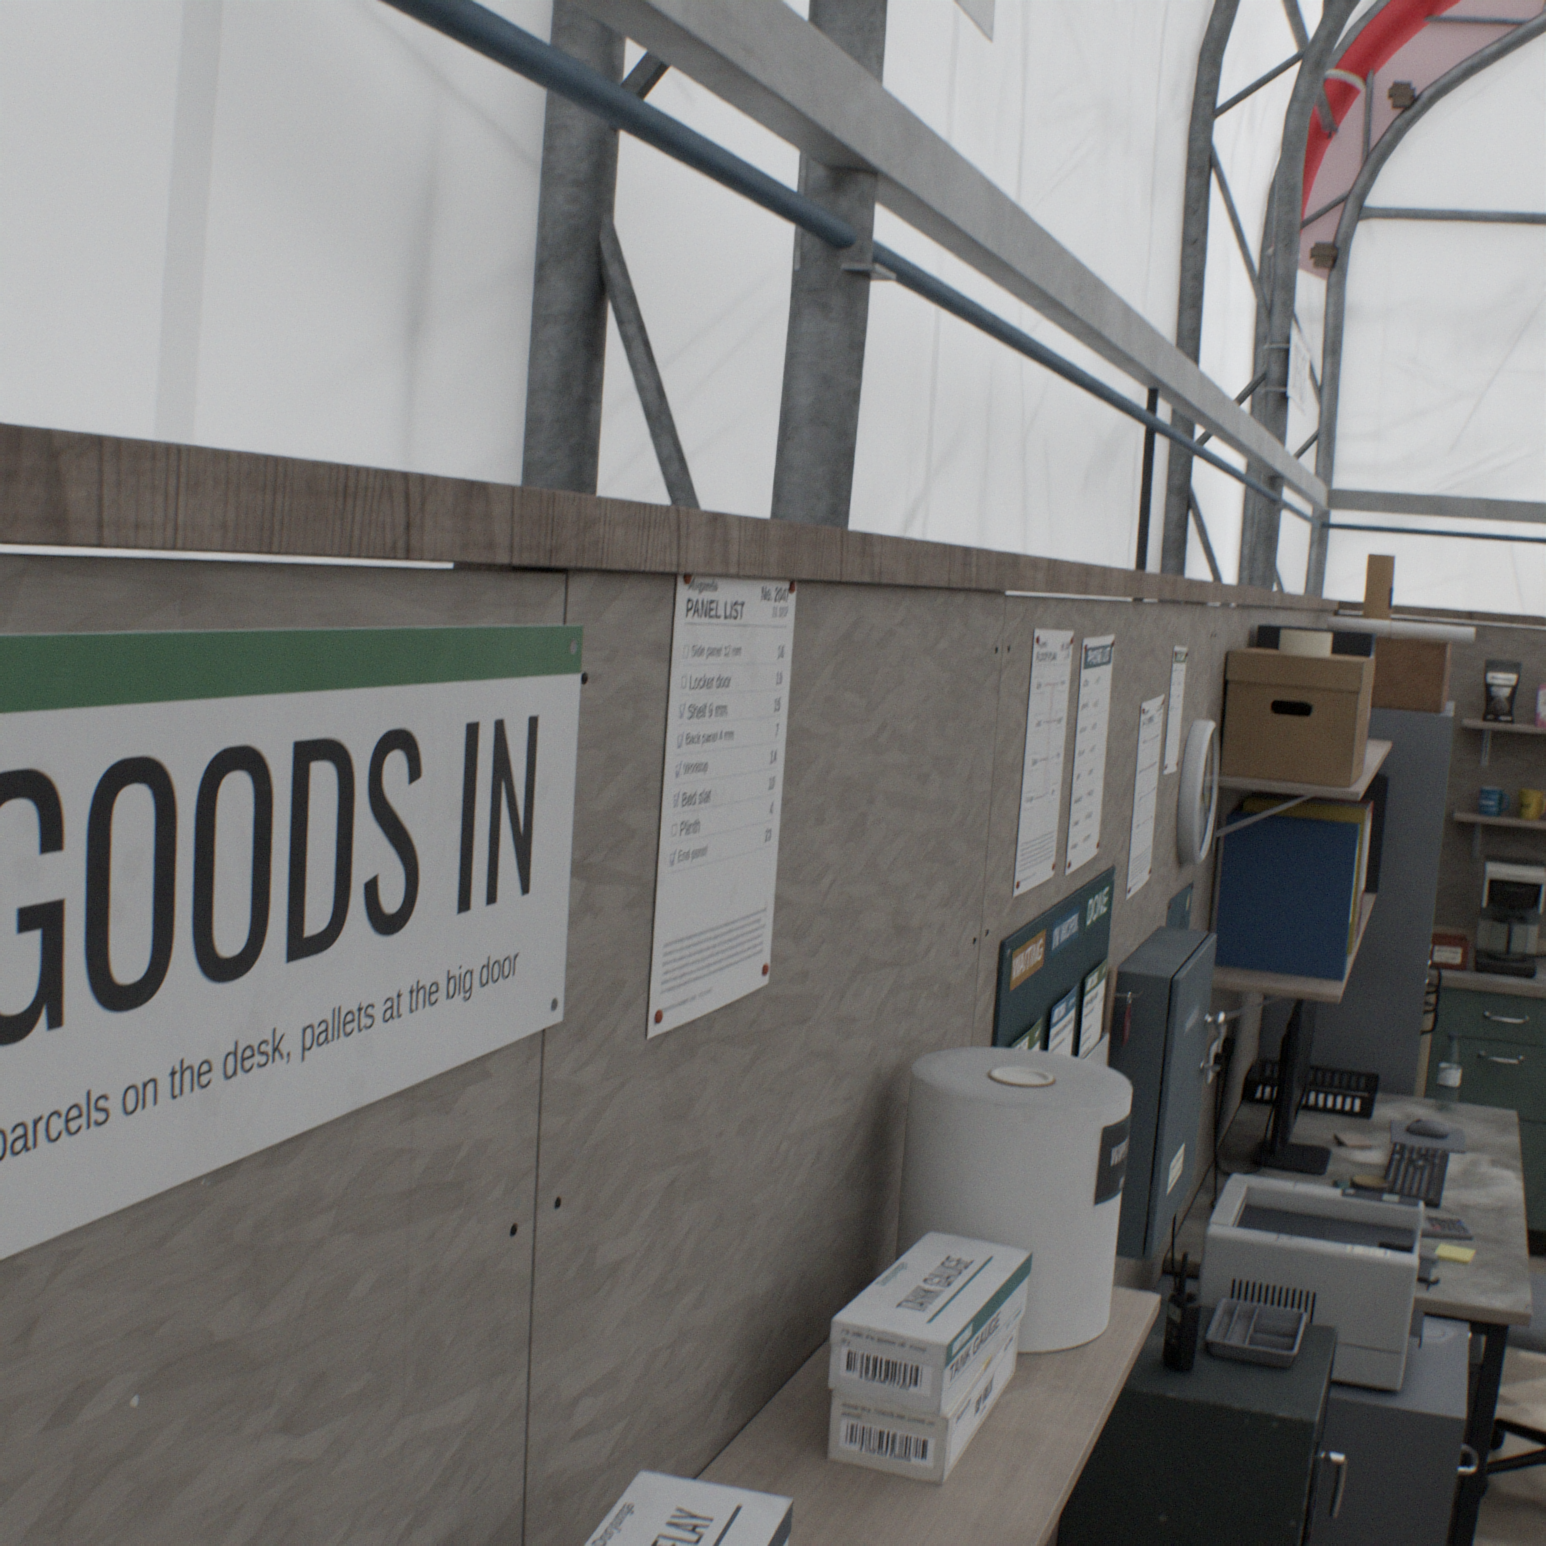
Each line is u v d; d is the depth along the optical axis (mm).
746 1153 1345
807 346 1615
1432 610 6386
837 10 1585
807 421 1619
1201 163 5099
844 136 1508
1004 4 3218
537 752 978
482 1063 959
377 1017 852
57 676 634
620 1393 1167
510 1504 1032
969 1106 1552
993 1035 2045
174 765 699
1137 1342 1595
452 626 885
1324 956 3723
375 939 845
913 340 2876
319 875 798
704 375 2133
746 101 1387
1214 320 5898
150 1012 697
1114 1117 1569
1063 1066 1676
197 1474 751
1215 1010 4108
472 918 928
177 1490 738
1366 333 6790
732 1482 1299
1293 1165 4331
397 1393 903
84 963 660
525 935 984
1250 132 6194
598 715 1051
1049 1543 2800
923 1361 1310
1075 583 2181
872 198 1618
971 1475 1330
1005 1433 1402
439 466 1614
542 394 1711
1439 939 5970
